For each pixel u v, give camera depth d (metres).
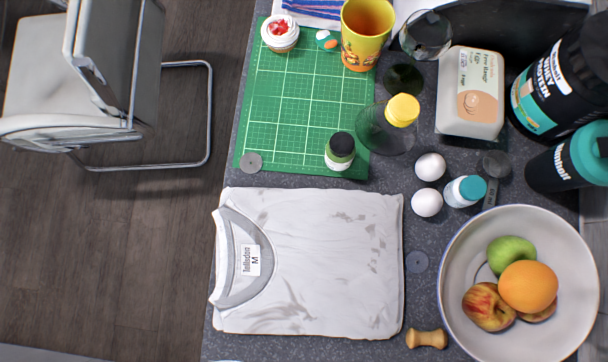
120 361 1.397
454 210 0.607
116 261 1.475
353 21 0.598
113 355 1.401
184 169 1.551
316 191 0.590
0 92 1.624
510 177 0.618
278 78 0.648
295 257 0.566
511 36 0.567
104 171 1.527
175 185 1.538
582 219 0.600
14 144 1.015
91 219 1.509
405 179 0.617
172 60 1.651
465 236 0.551
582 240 0.512
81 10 0.712
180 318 1.433
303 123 0.632
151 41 1.147
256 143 0.625
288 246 0.569
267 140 0.626
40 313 1.430
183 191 1.533
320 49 0.659
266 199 0.584
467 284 0.565
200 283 1.461
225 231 0.573
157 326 1.426
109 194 1.530
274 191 0.590
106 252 1.482
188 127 1.588
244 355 0.562
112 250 1.484
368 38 0.529
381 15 0.571
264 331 0.548
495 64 0.573
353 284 0.558
